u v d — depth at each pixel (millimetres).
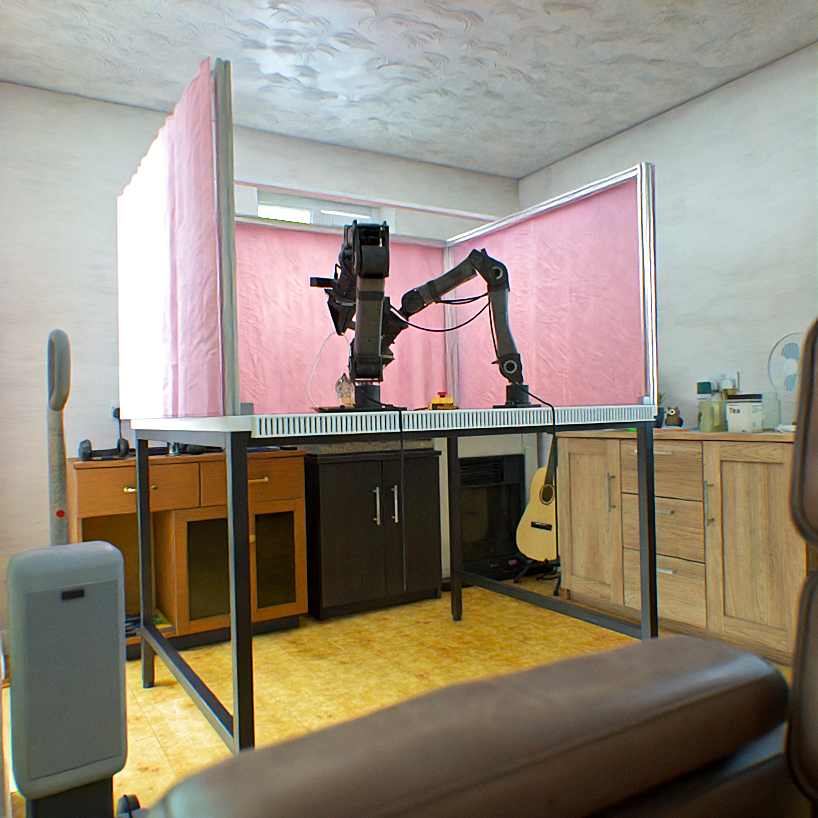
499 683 725
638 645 851
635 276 2231
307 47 2557
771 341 2799
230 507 1469
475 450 3715
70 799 1351
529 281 2652
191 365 1570
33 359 2799
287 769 564
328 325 2777
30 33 2417
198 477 2718
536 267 2599
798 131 2686
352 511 3122
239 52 2580
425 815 550
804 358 813
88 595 1335
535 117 3225
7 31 2400
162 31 2426
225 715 1611
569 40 2557
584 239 2392
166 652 2056
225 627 2824
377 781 557
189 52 2570
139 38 2467
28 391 2789
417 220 3739
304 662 2555
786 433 2383
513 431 1854
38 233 2813
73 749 1320
